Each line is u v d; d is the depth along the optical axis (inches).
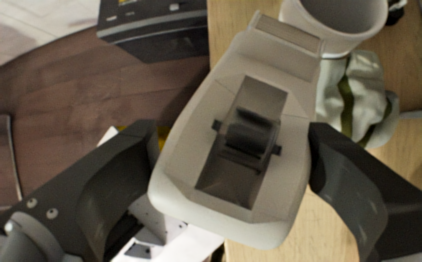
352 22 7.92
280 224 3.99
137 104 39.31
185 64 38.51
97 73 38.84
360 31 7.33
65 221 2.29
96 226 3.05
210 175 5.59
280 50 5.31
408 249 2.10
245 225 4.00
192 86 38.93
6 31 26.28
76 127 39.92
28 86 39.22
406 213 2.55
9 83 39.19
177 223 21.49
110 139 3.87
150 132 4.28
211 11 9.92
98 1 27.56
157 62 38.52
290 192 4.12
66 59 38.59
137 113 39.47
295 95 5.45
